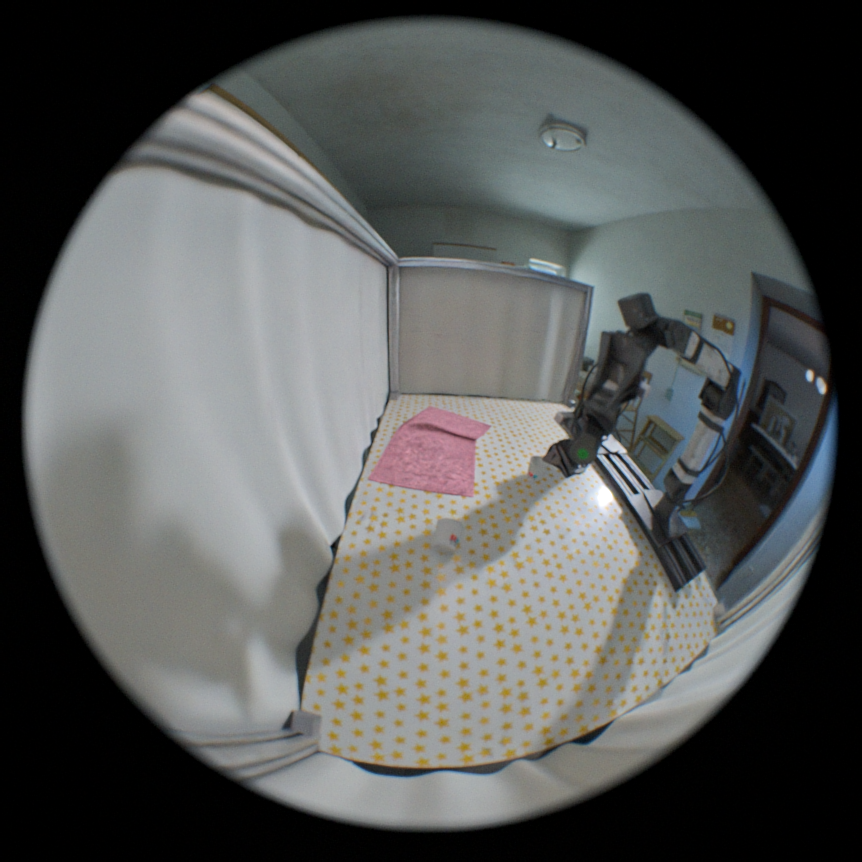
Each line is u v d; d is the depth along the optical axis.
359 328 0.623
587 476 0.672
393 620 0.326
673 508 0.390
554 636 0.274
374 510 0.562
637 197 0.831
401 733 0.130
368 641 0.284
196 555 0.119
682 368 1.194
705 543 0.841
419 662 0.256
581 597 0.335
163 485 0.097
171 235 0.059
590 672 0.184
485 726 0.139
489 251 2.420
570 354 1.091
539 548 0.461
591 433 0.402
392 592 0.378
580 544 0.454
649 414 1.654
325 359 0.435
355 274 0.533
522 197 1.731
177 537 0.103
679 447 1.258
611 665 0.179
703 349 0.233
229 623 0.133
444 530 0.460
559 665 0.219
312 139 0.656
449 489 0.634
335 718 0.137
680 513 1.169
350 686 0.200
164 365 0.095
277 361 0.273
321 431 0.432
